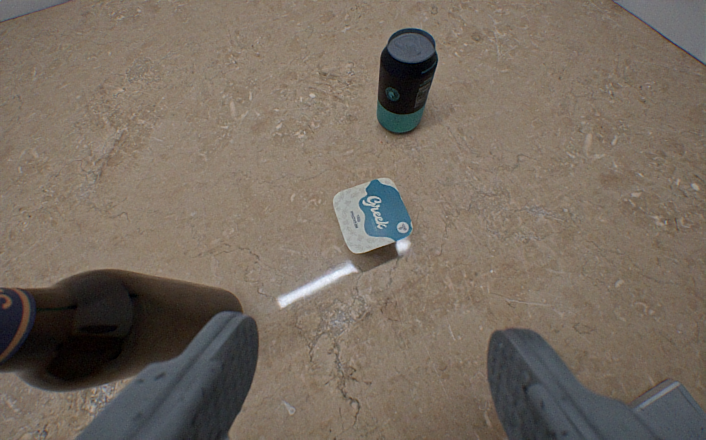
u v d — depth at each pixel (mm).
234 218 308
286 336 257
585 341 244
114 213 318
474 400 231
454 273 272
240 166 335
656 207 289
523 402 67
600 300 256
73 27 461
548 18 412
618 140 323
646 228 280
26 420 241
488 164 319
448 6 434
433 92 366
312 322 261
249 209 311
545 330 249
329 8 447
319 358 249
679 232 277
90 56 430
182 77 401
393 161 327
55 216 320
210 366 65
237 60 409
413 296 266
